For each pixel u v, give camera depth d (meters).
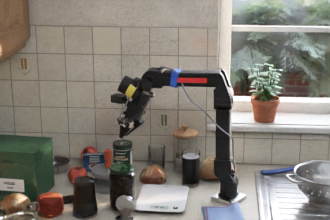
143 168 2.669
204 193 2.433
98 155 2.617
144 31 2.588
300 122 2.676
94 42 2.617
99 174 2.424
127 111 2.356
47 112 2.720
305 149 2.676
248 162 2.713
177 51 2.600
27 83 2.690
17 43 2.462
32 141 2.410
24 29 2.545
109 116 2.703
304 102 2.792
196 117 2.674
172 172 2.628
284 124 2.661
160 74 2.270
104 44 2.616
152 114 2.686
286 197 2.404
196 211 2.289
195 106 2.661
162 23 2.581
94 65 2.645
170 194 2.381
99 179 2.544
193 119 2.678
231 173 2.368
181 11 2.561
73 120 2.721
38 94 2.701
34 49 2.646
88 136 2.737
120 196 2.229
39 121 2.735
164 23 2.580
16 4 2.442
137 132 2.714
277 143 2.678
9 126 2.753
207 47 2.588
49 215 2.236
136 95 2.310
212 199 2.374
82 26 2.604
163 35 2.586
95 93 2.679
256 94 2.644
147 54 2.614
